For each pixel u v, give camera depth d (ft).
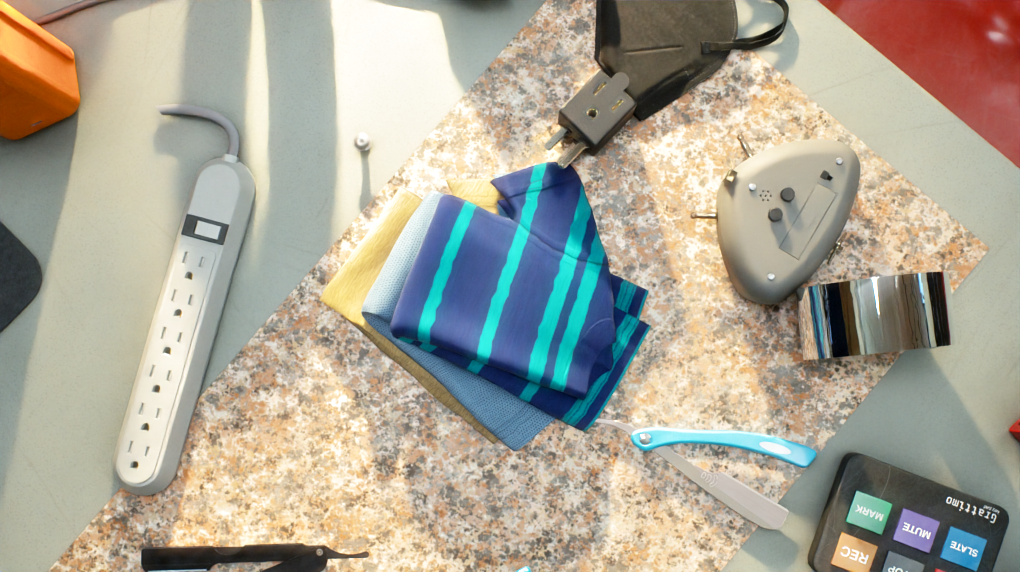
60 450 2.961
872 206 2.991
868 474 2.878
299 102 3.024
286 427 2.959
